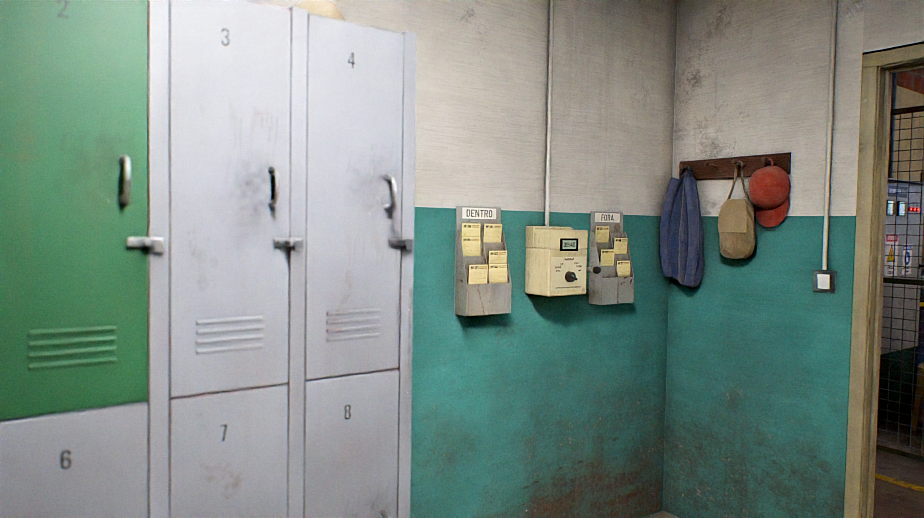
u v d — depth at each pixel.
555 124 2.603
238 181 1.459
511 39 2.450
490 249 2.402
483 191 2.402
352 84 1.614
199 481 1.436
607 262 2.737
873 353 2.407
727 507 2.840
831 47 2.448
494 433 2.482
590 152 2.728
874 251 2.377
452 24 2.289
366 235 1.654
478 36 2.359
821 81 2.498
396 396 1.727
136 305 1.347
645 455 3.030
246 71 1.459
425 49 2.228
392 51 1.676
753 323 2.734
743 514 2.778
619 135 2.830
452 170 2.316
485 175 2.404
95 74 1.286
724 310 2.844
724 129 2.838
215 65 1.419
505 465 2.522
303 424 1.575
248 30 1.458
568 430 2.720
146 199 1.350
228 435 1.470
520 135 2.496
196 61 1.396
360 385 1.662
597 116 2.744
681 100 3.018
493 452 2.483
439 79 2.267
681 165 2.903
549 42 2.548
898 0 2.280
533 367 2.587
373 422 1.689
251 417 1.499
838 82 2.447
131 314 1.342
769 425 2.680
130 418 1.349
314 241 1.572
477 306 2.315
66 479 1.286
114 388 1.329
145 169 1.346
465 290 2.287
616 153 2.824
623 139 2.847
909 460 3.881
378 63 1.654
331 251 1.599
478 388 2.427
